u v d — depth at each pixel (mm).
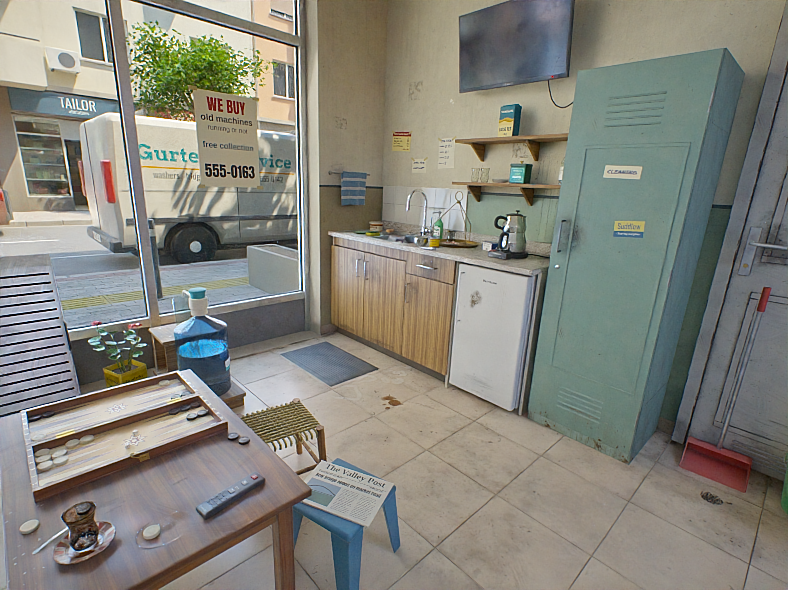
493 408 2456
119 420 1309
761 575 1443
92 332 2485
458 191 2735
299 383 2658
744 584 1411
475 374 2487
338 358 3049
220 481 1108
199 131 2668
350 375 2788
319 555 1448
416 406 2443
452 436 2165
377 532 1553
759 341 1894
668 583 1398
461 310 2485
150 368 2774
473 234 2953
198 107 2633
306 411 1797
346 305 3304
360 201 3362
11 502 1010
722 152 1851
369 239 2935
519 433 2217
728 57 1547
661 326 1799
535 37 2276
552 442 2150
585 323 2015
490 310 2334
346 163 3277
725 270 1932
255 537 1509
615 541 1557
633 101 1719
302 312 3526
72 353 2454
